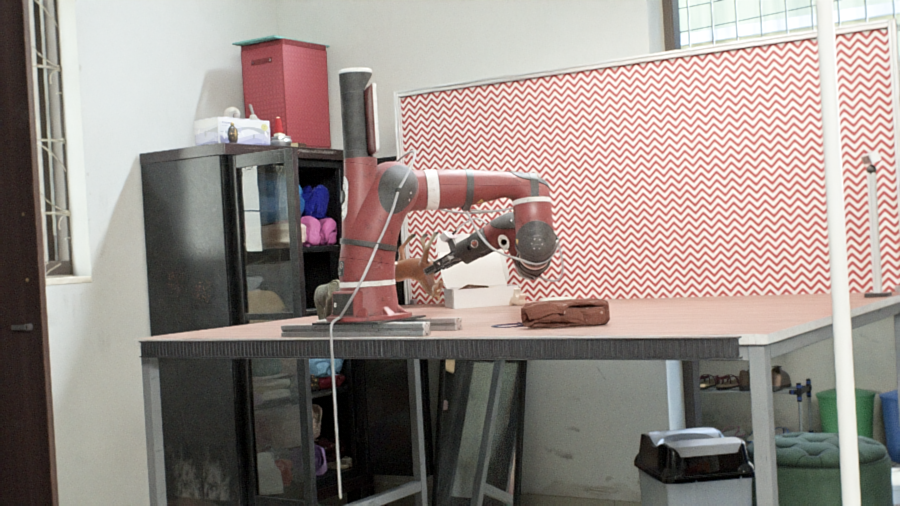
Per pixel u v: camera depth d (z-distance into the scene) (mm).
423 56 4594
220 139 4162
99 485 4100
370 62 4734
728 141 3610
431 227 4213
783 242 3530
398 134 4252
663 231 3736
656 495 3306
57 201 4166
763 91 3545
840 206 1075
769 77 3534
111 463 4148
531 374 4387
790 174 3511
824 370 5516
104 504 4115
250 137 4297
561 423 4326
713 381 5725
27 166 2848
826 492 3300
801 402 5580
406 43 4636
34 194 2840
